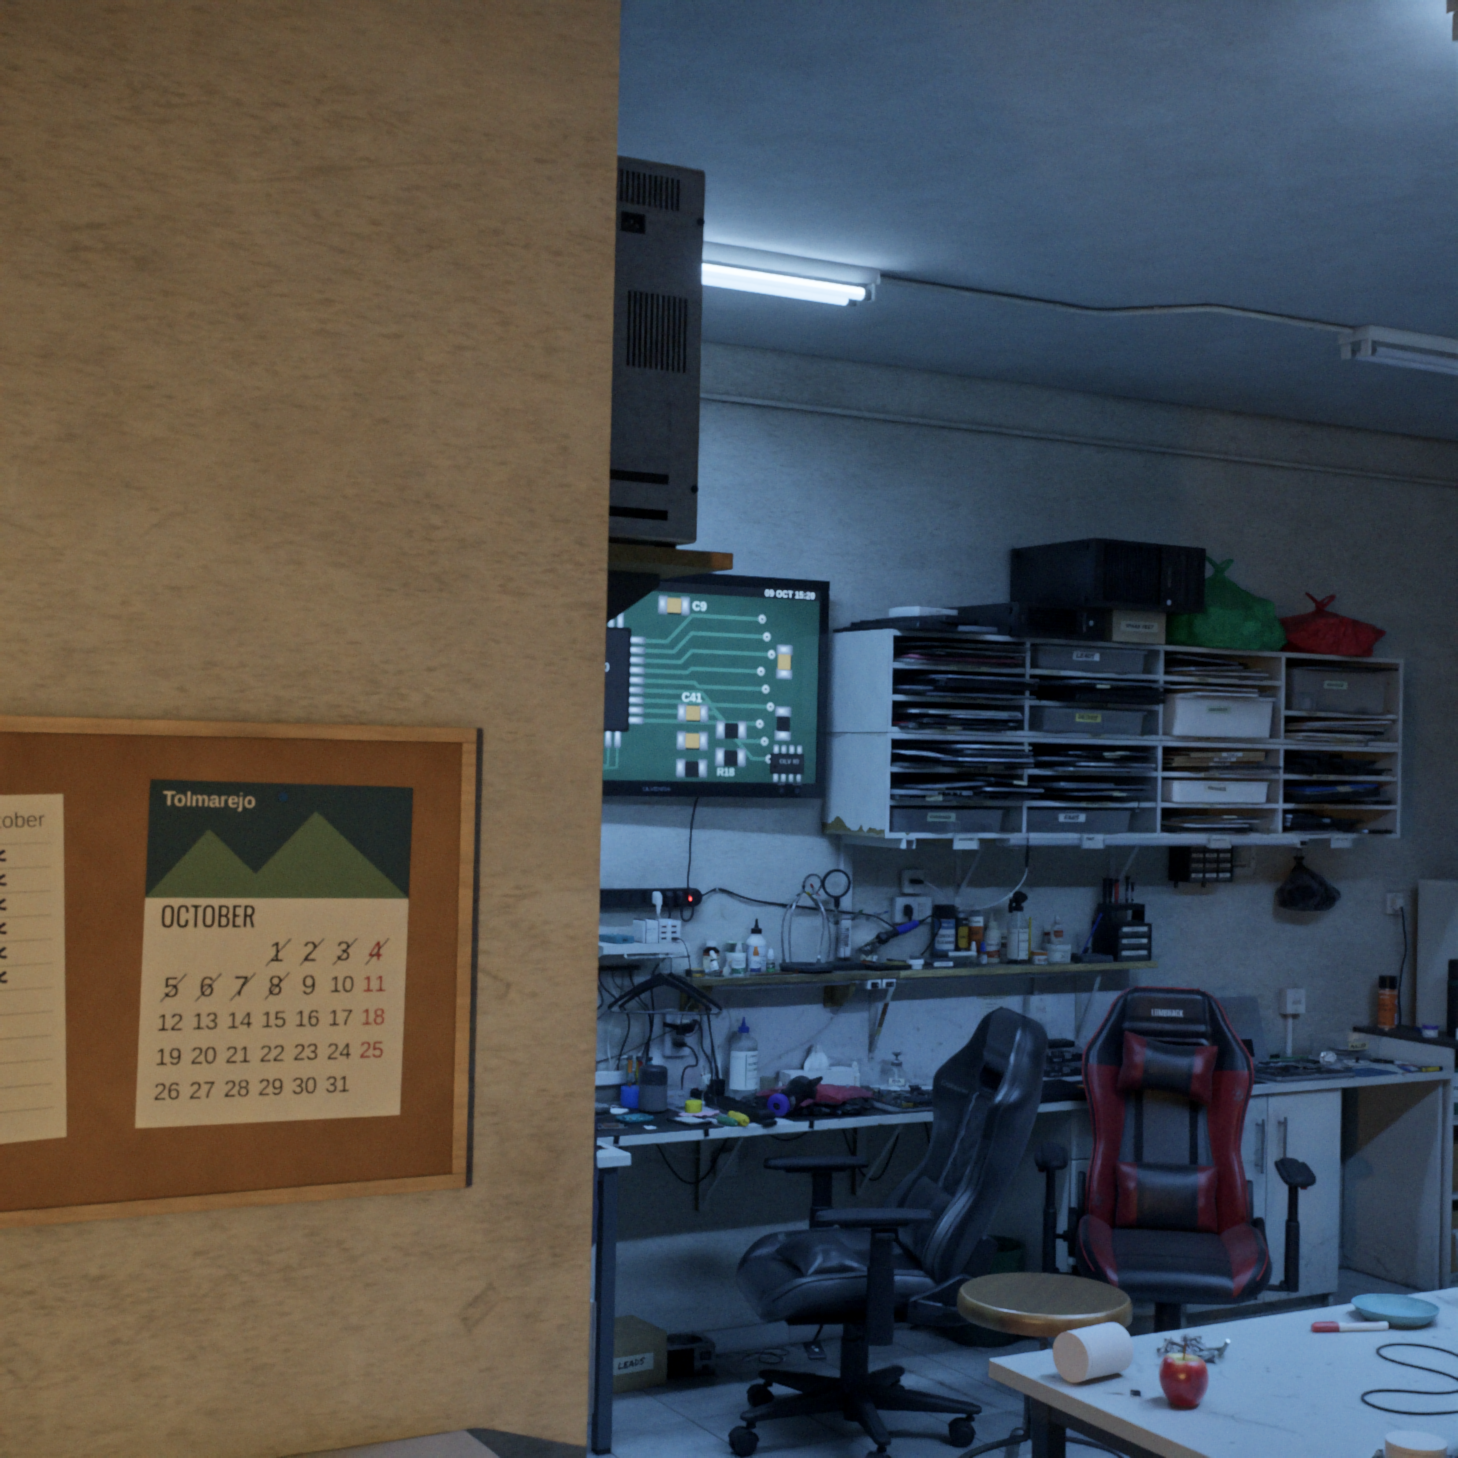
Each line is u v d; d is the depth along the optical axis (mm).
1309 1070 6801
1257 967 7125
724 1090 5898
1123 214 4553
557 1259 1997
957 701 6095
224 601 1838
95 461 1783
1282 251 4849
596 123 2015
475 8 1953
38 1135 1752
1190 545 6974
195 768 1817
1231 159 4120
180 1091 1810
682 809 6031
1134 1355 3357
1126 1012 6141
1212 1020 6093
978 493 6546
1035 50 3512
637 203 2305
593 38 2014
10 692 1749
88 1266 1782
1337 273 5054
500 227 1966
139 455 1801
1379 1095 7186
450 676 1942
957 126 3945
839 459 6293
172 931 1806
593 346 2014
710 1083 5897
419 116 1926
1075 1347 3198
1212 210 4503
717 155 4173
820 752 6157
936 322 5731
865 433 6338
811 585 6142
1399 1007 7439
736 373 6117
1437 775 7551
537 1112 1987
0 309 1745
